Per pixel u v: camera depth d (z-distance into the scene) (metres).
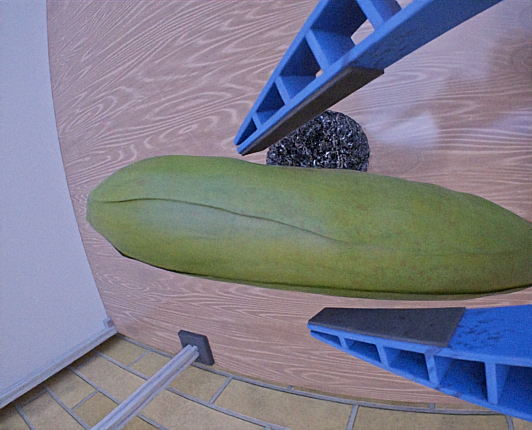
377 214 0.062
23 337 0.421
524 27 0.158
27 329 0.431
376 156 0.256
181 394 0.432
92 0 0.384
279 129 0.065
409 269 0.062
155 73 0.355
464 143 0.214
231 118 0.319
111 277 0.539
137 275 0.487
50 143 0.506
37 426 0.340
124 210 0.063
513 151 0.193
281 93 0.057
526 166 0.190
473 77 0.195
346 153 0.229
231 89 0.309
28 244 0.458
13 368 0.389
